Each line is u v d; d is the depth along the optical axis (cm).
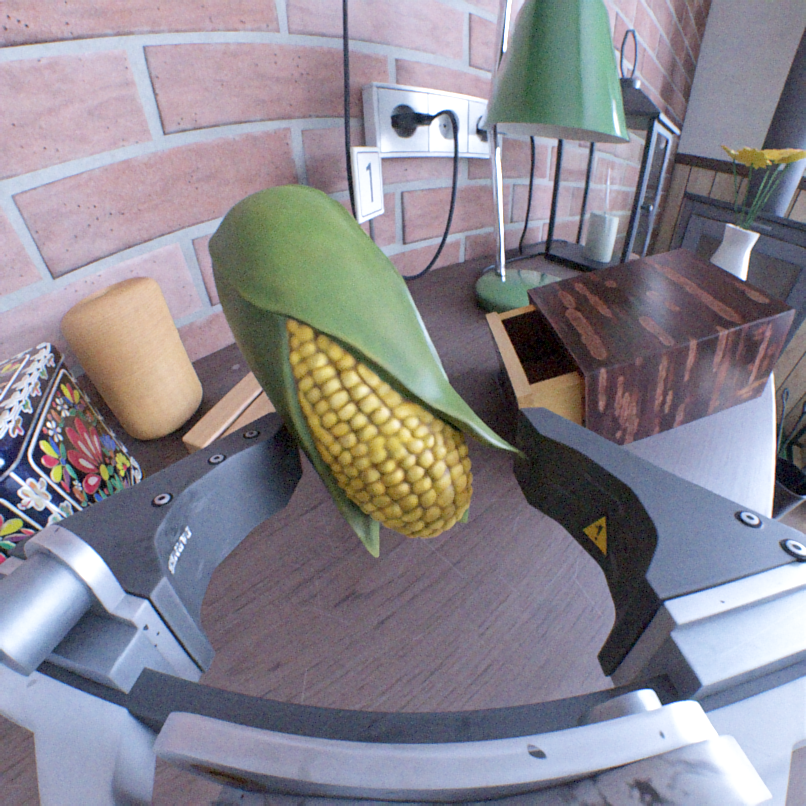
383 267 10.2
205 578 6.7
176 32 14.8
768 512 13.7
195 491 6.9
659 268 17.8
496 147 29.4
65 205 16.4
